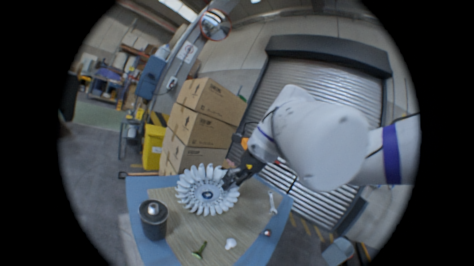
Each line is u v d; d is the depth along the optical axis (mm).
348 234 806
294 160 90
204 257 184
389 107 679
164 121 1487
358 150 65
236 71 2899
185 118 597
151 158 1112
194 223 296
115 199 484
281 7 2179
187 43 1196
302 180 85
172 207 316
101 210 302
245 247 262
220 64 3462
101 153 729
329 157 71
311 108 92
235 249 245
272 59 2222
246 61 2739
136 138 1334
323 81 1511
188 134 555
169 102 1438
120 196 548
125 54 3219
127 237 306
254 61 2568
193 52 1342
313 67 1644
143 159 1148
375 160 76
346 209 960
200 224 303
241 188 677
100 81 1942
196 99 536
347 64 1140
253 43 2709
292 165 98
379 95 831
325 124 66
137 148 1375
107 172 624
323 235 930
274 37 1948
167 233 208
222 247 240
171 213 288
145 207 171
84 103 1102
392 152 51
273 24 2359
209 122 621
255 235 330
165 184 411
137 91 991
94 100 1658
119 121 1744
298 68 1840
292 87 205
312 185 82
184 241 211
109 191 492
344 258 330
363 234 614
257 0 2220
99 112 1397
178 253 164
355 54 905
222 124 715
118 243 219
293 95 202
